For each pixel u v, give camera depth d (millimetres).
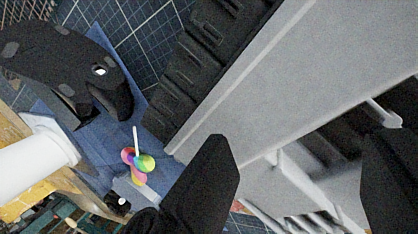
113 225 3342
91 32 155
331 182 110
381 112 66
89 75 133
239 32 68
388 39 52
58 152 330
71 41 141
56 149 327
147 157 224
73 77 128
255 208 151
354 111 93
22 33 130
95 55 142
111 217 623
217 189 59
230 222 247
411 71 54
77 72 131
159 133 129
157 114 118
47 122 309
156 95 107
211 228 53
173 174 238
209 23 71
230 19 67
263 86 76
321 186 115
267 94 77
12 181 271
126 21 133
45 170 314
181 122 112
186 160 134
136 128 212
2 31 126
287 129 82
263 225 214
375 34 52
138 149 240
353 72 59
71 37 142
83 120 207
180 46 81
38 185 746
